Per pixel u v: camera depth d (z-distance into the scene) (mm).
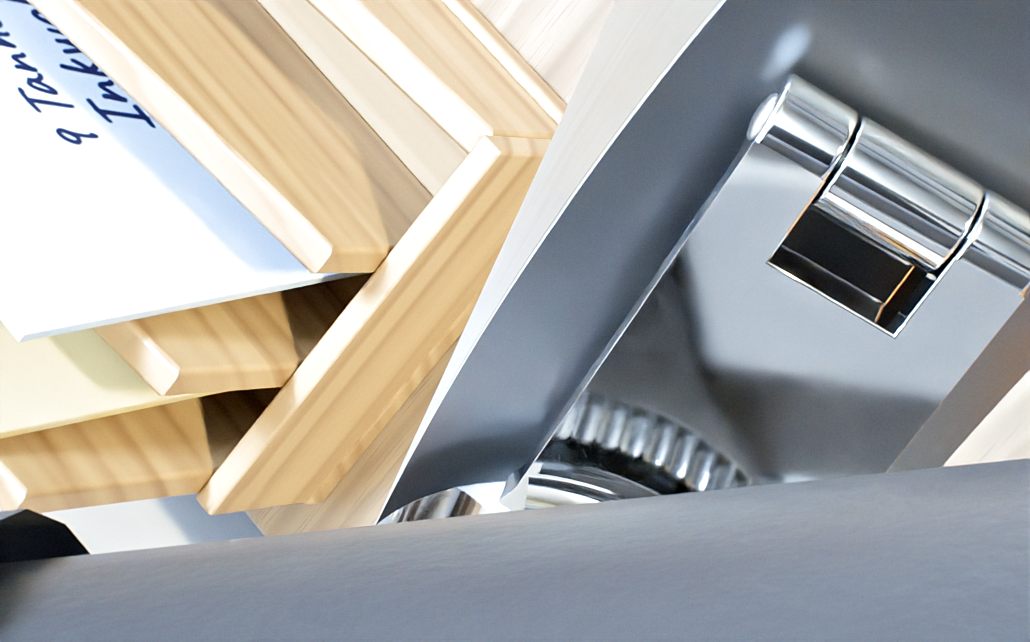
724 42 115
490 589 54
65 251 545
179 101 558
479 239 577
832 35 114
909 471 61
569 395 127
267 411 583
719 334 117
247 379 567
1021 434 544
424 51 569
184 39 582
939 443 123
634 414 120
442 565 56
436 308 589
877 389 117
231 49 594
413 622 53
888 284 119
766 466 120
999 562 53
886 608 52
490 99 572
